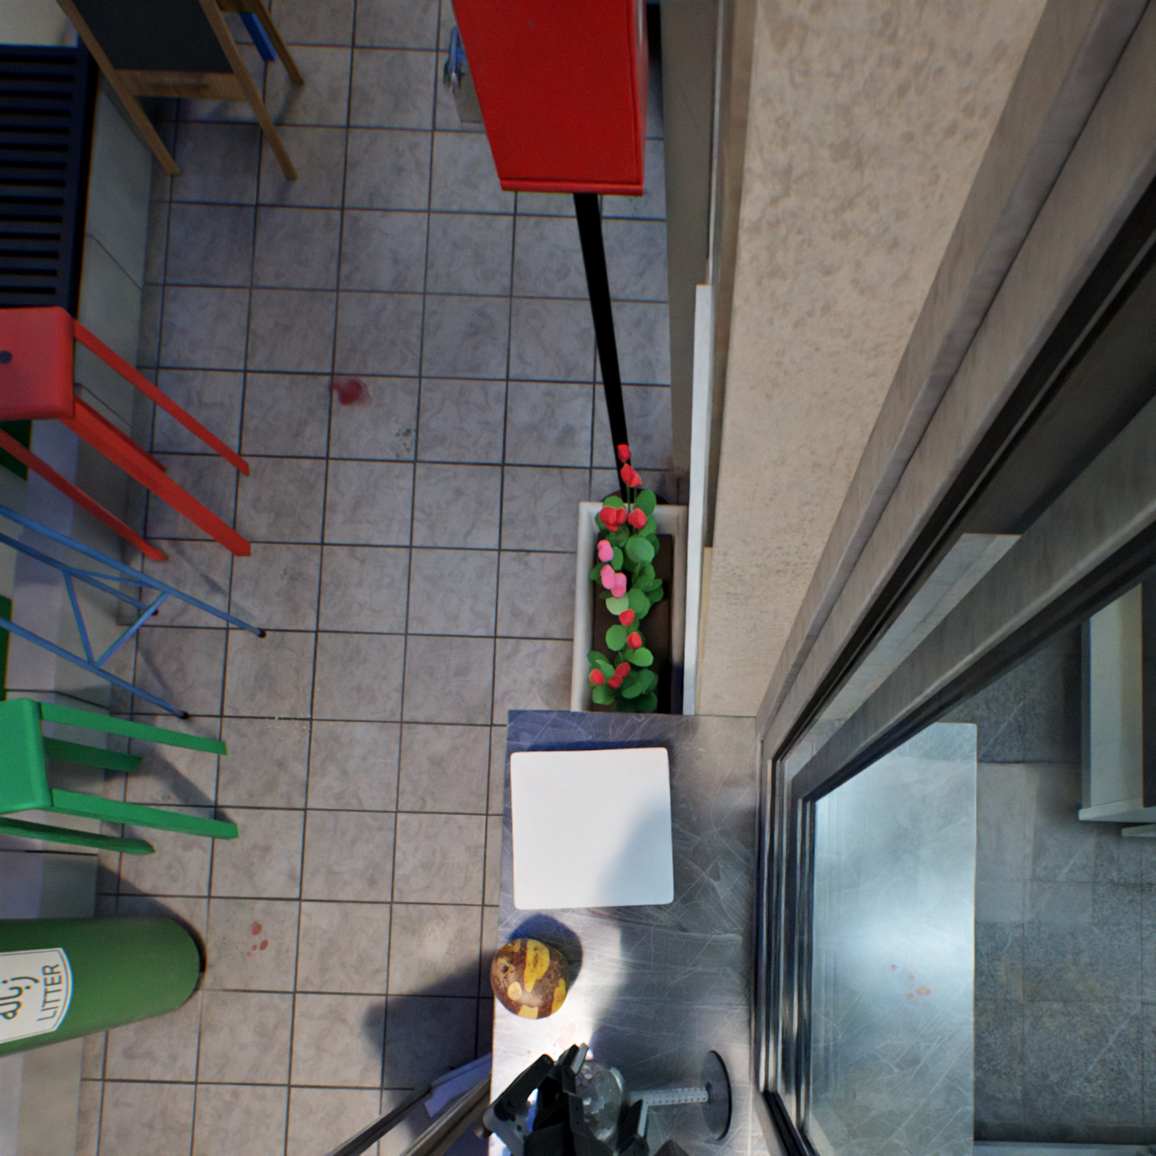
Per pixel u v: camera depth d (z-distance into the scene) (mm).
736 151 118
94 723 1150
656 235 1536
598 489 1502
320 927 1445
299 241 1529
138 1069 1427
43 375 1061
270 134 1450
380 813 1460
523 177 676
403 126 1546
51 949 1083
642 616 1024
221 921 1444
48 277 1362
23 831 1147
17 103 1381
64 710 1099
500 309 1523
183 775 1460
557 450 1506
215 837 1415
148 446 1500
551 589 1488
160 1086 1425
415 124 1546
